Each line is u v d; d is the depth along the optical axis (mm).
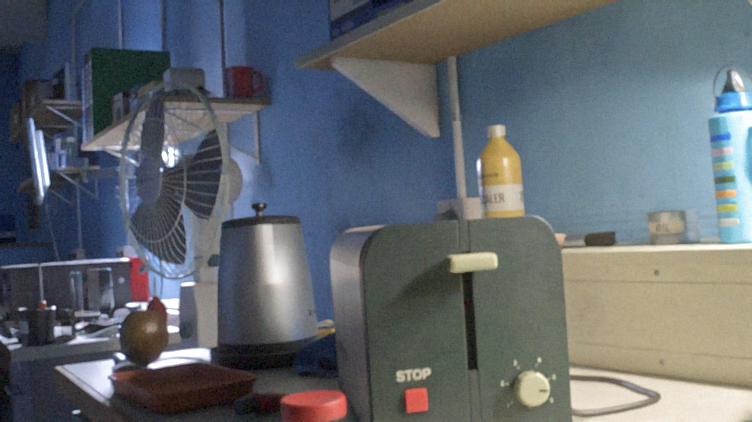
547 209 1208
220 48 2308
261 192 2125
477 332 596
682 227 859
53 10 4937
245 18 2195
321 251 1841
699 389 719
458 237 599
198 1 2527
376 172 1626
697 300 758
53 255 5082
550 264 610
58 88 3867
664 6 1008
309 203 1886
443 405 588
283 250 1050
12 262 4933
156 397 765
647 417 639
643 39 1040
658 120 1024
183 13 2659
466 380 592
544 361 604
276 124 2033
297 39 1920
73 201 4385
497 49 1296
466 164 1375
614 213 1094
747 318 710
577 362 899
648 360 811
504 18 1137
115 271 2375
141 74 2625
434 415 586
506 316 601
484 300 599
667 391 725
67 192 4570
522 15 1125
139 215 1577
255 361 1006
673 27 997
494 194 1123
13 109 4738
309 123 1875
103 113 2542
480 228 602
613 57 1087
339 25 1361
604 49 1100
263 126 2104
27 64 6002
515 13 1112
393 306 586
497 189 1122
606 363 861
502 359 598
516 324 602
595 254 858
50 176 3970
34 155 2747
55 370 1113
